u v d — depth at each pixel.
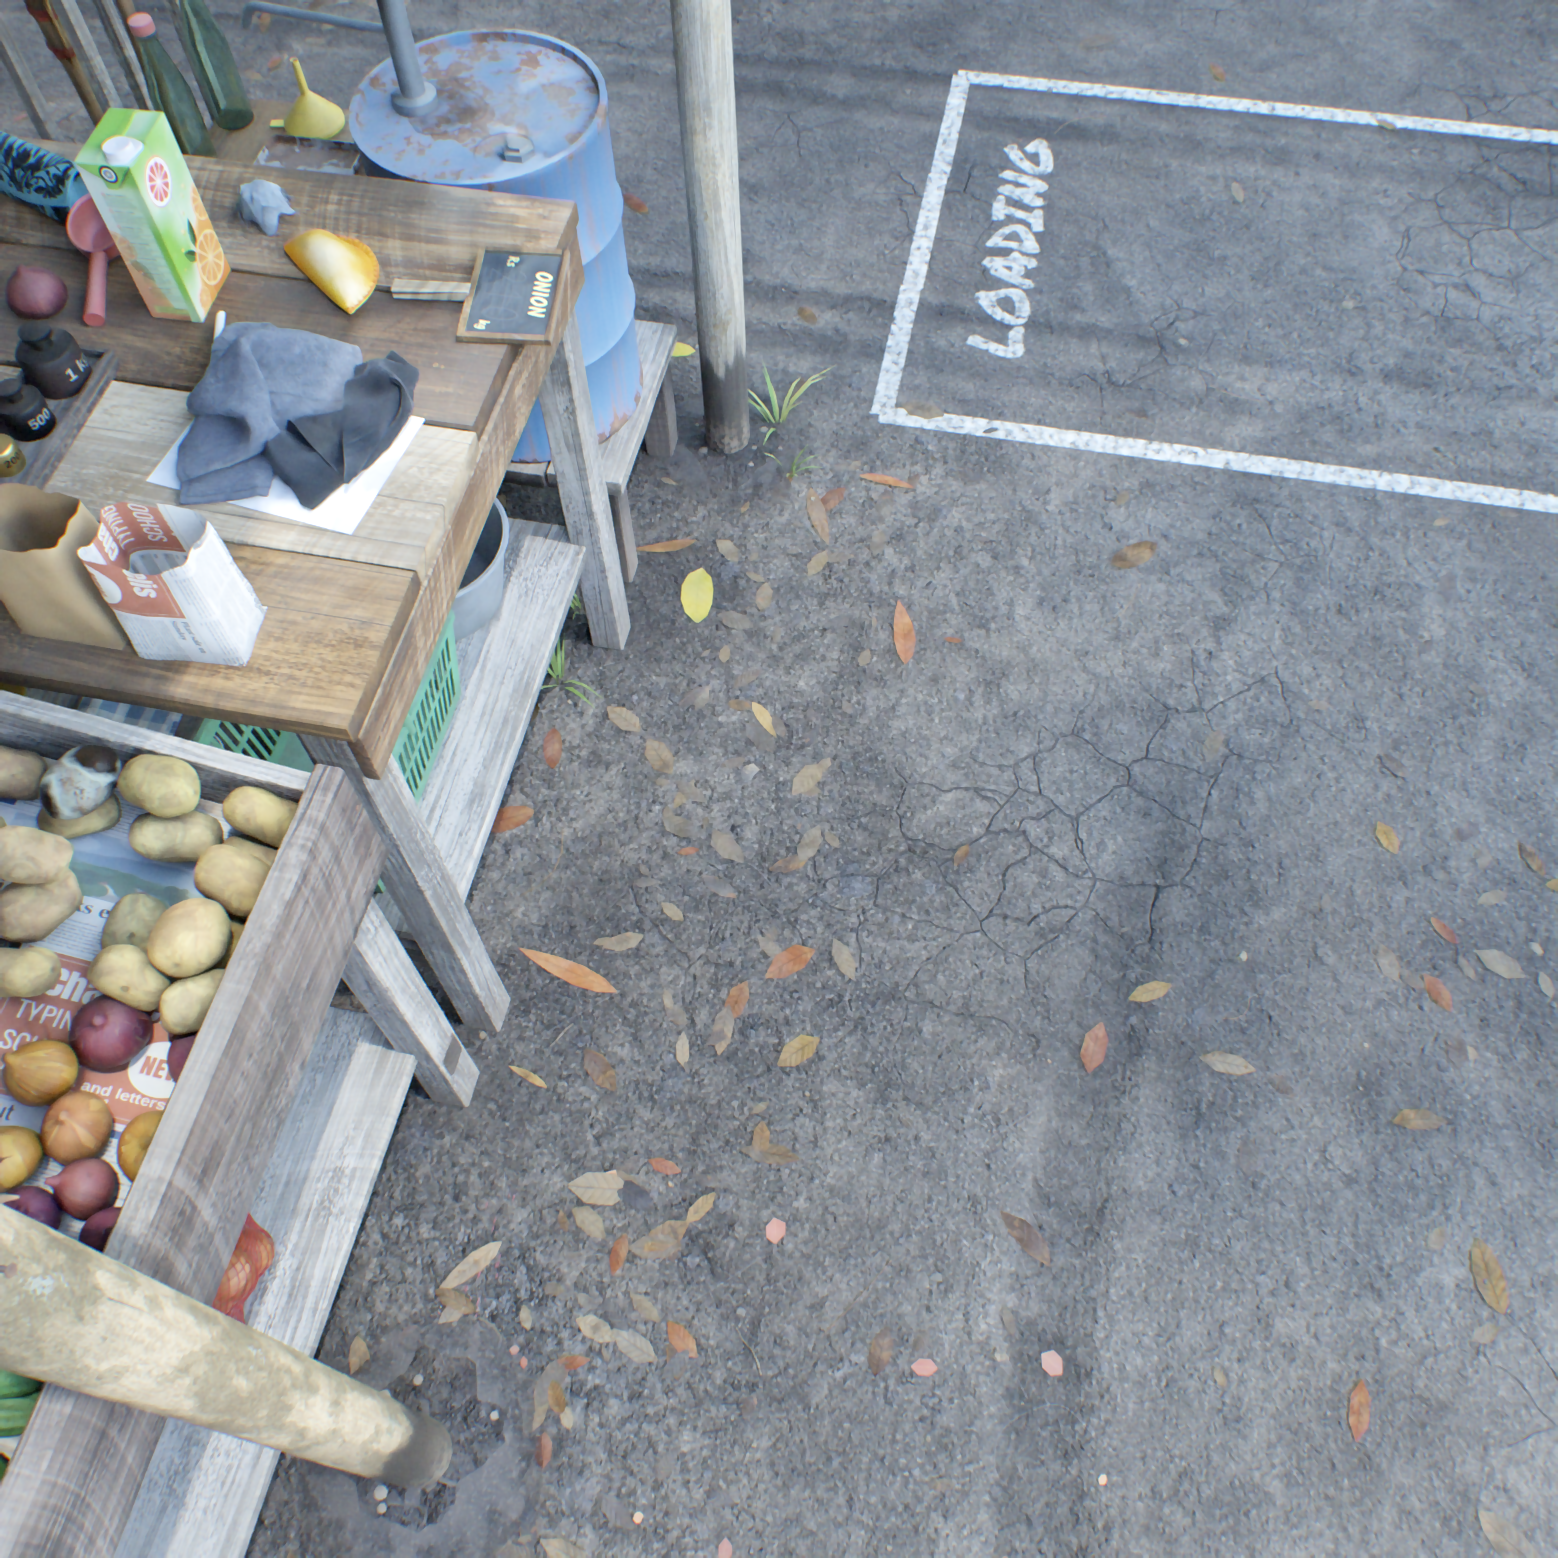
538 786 2.181
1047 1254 1.799
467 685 1.966
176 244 1.470
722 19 1.852
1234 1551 1.624
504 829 2.139
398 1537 1.644
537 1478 1.678
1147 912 2.049
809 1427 1.701
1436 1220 1.813
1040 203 2.887
